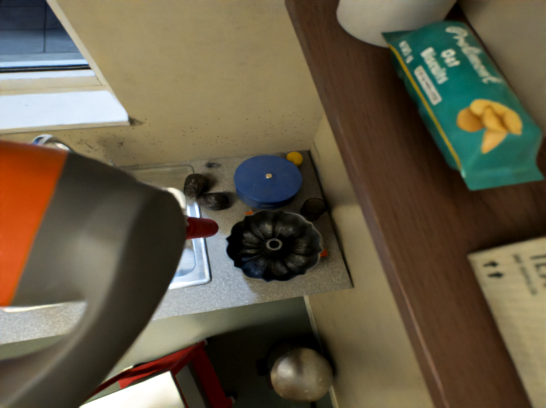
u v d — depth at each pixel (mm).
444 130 260
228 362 1616
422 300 238
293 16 361
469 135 241
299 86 779
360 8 314
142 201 187
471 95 243
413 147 293
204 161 1056
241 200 1014
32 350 1551
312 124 966
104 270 169
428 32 268
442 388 215
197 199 961
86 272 170
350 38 342
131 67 639
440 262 251
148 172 1017
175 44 600
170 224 204
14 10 2406
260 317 1716
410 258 250
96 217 173
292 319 1729
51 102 777
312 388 1273
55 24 2391
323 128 947
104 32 553
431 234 260
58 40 2334
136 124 828
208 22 565
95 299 170
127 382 1356
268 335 1685
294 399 1262
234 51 639
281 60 684
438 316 234
